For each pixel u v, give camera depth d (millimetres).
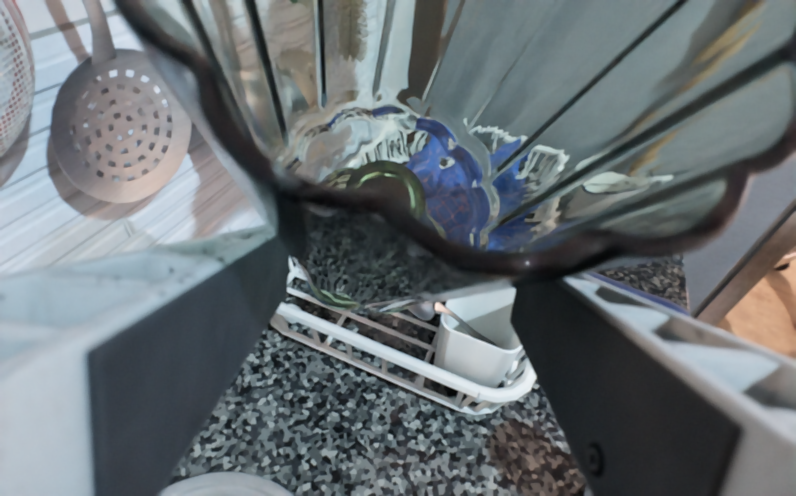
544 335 80
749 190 705
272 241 85
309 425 427
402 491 390
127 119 332
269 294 87
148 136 318
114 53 266
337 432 424
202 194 436
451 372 423
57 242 312
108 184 295
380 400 451
